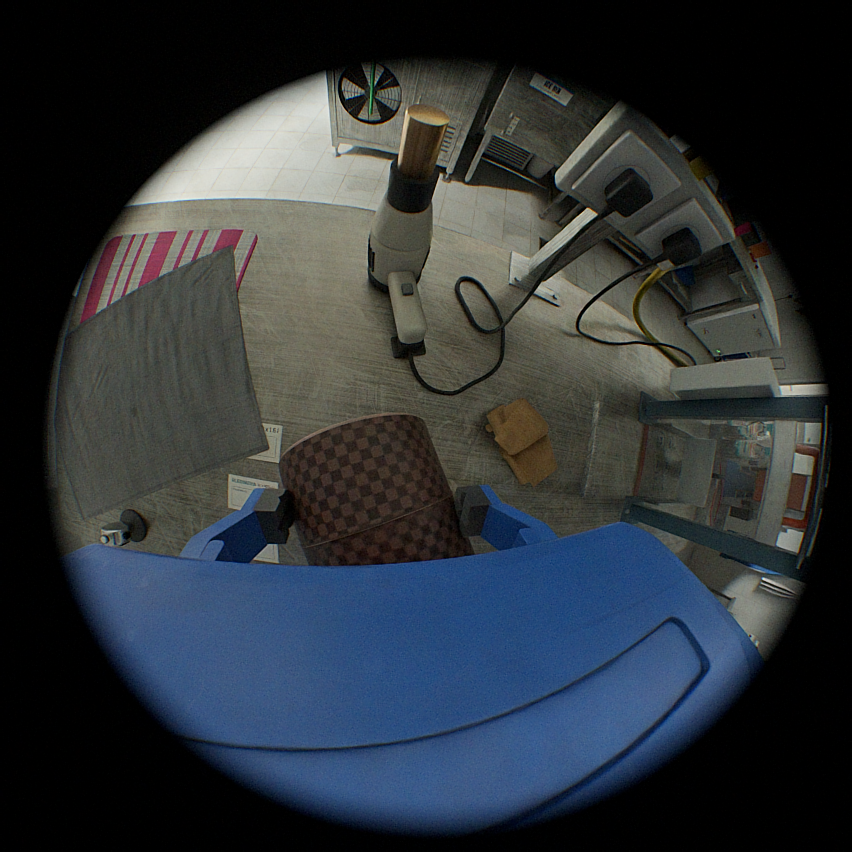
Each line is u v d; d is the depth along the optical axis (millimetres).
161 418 252
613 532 70
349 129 699
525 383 405
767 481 229
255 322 285
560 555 61
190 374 261
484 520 100
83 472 204
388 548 82
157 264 214
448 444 379
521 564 57
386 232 211
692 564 2325
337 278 309
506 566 57
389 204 182
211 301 257
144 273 208
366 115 633
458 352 370
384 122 675
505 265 376
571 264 1334
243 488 301
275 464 315
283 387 308
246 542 70
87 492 208
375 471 88
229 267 256
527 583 52
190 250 230
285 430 315
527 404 346
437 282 349
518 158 970
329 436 88
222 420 285
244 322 280
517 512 92
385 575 51
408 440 101
